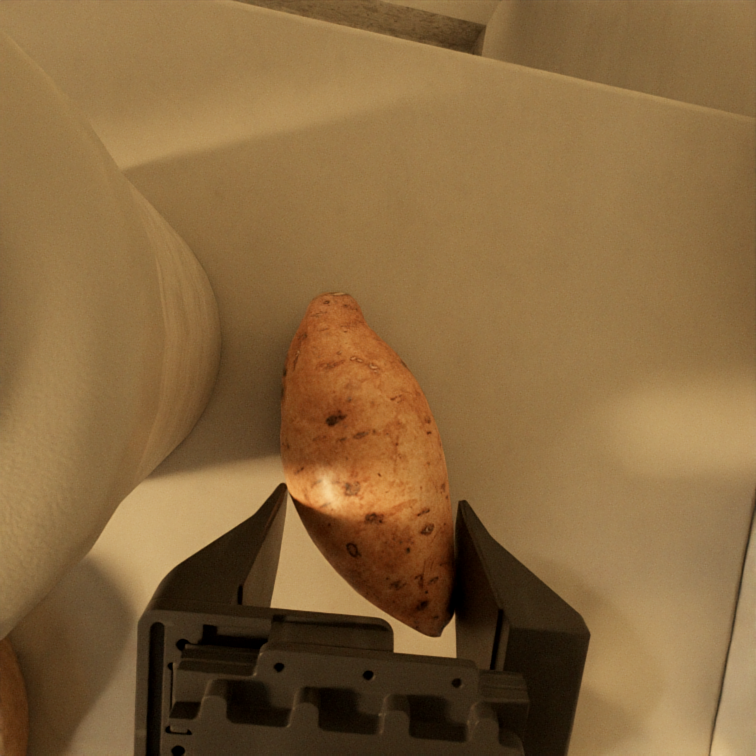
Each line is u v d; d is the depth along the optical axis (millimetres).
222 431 274
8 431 102
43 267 102
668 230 291
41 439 103
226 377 273
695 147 291
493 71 280
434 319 281
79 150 105
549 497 289
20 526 103
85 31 262
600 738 296
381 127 276
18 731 252
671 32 454
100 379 105
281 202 273
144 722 185
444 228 280
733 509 299
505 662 188
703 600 299
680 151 290
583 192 286
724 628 300
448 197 280
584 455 290
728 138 292
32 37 260
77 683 271
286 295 274
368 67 274
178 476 272
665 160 289
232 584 191
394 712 164
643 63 488
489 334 284
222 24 268
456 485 285
